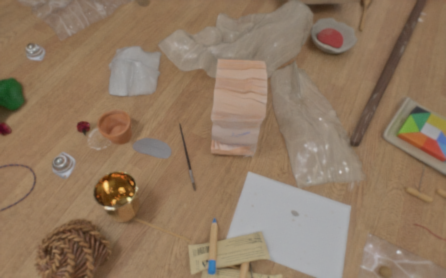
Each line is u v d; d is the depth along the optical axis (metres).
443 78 0.859
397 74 0.857
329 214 0.635
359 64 0.869
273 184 0.663
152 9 0.943
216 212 0.624
